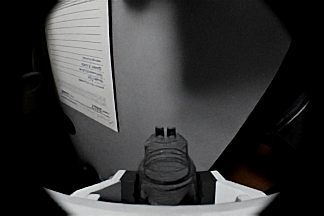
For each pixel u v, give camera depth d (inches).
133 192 2.77
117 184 2.68
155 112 7.01
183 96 5.84
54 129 17.94
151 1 4.78
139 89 6.88
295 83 26.30
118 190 2.69
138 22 5.39
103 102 8.63
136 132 8.47
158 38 5.30
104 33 6.26
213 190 2.73
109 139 10.54
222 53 4.45
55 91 12.26
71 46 7.95
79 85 9.28
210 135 6.00
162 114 6.83
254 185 20.88
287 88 27.68
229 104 5.04
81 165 15.13
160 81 6.08
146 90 6.68
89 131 11.79
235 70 4.47
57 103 13.18
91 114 10.10
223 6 3.83
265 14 3.36
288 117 7.22
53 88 12.25
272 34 3.50
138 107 7.45
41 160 22.46
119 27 5.92
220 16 4.00
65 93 11.01
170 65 5.54
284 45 3.44
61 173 23.51
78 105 10.61
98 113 9.51
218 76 4.83
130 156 10.07
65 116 13.13
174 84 5.81
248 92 4.54
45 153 23.04
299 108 6.59
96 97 8.80
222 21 4.04
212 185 2.74
